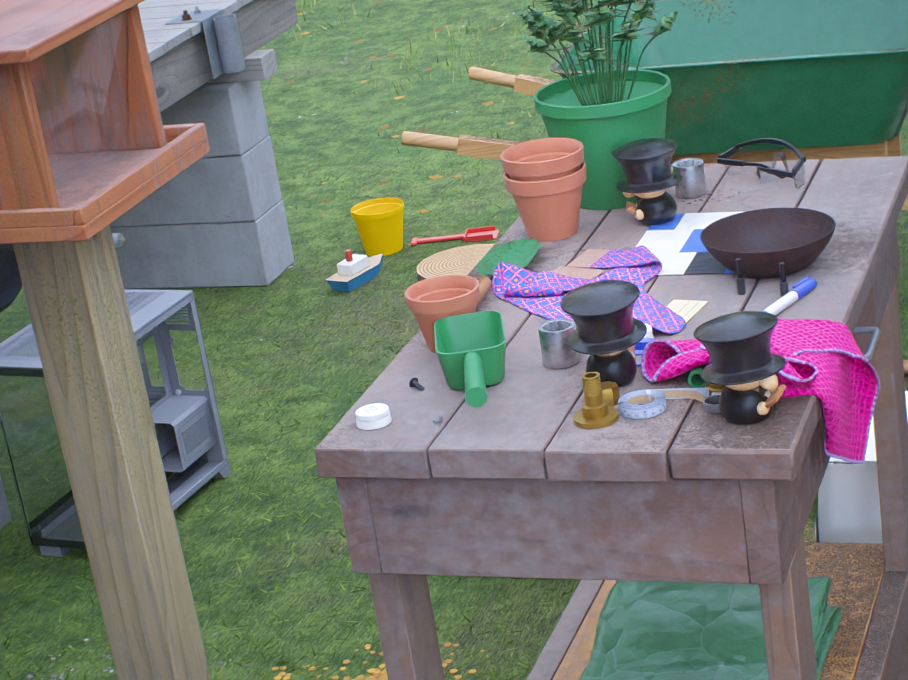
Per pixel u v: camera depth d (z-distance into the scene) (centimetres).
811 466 246.0
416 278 552.8
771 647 238.1
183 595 278.3
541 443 232.0
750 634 299.7
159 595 272.1
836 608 310.1
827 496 342.6
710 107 467.5
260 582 399.2
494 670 355.1
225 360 515.9
